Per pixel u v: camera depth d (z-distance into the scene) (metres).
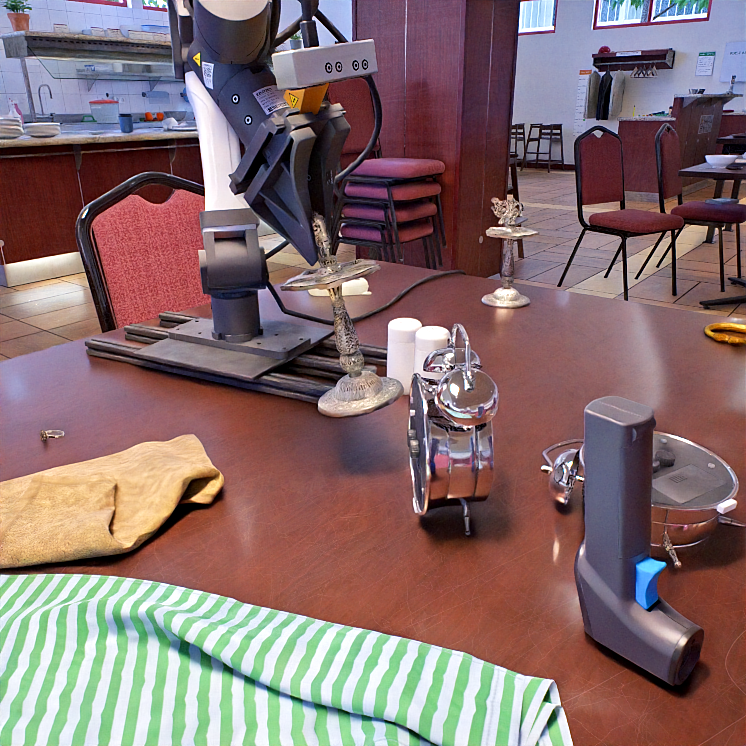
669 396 0.791
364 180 3.370
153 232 1.436
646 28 9.949
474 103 3.663
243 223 0.821
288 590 0.482
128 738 0.369
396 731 0.356
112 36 4.675
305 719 0.379
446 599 0.471
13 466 0.653
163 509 0.549
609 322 1.058
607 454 0.384
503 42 3.754
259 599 0.473
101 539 0.502
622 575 0.399
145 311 1.428
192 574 0.499
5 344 3.254
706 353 0.924
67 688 0.401
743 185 8.939
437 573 0.498
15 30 4.367
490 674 0.392
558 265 4.713
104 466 0.635
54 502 0.562
